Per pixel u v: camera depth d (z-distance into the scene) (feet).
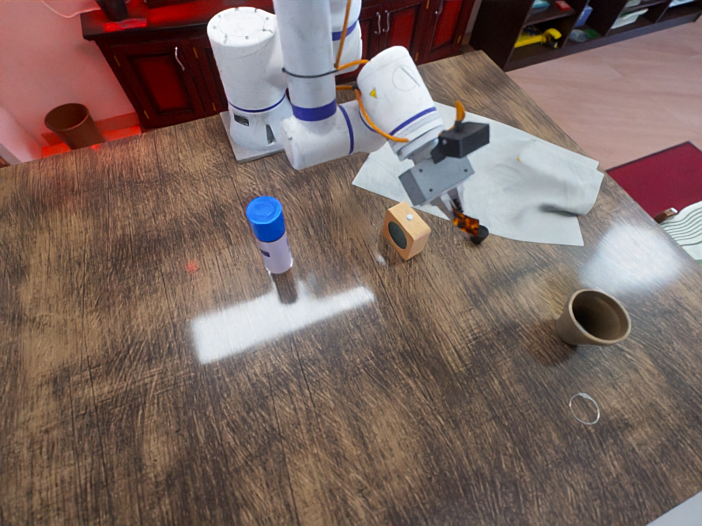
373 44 6.953
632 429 2.213
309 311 2.562
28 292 2.603
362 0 6.088
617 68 8.753
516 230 2.924
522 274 2.733
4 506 1.978
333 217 2.969
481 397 2.293
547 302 2.622
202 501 2.002
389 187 3.130
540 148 3.156
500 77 3.922
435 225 2.944
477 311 2.580
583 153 3.372
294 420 2.212
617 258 2.814
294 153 2.212
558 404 2.279
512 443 2.166
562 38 8.488
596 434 2.197
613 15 8.529
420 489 2.044
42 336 2.446
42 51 5.920
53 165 3.206
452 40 8.053
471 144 1.736
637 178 6.984
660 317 2.577
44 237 2.835
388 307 2.585
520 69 8.679
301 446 2.142
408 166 3.254
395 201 3.060
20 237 2.832
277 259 2.508
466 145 1.721
